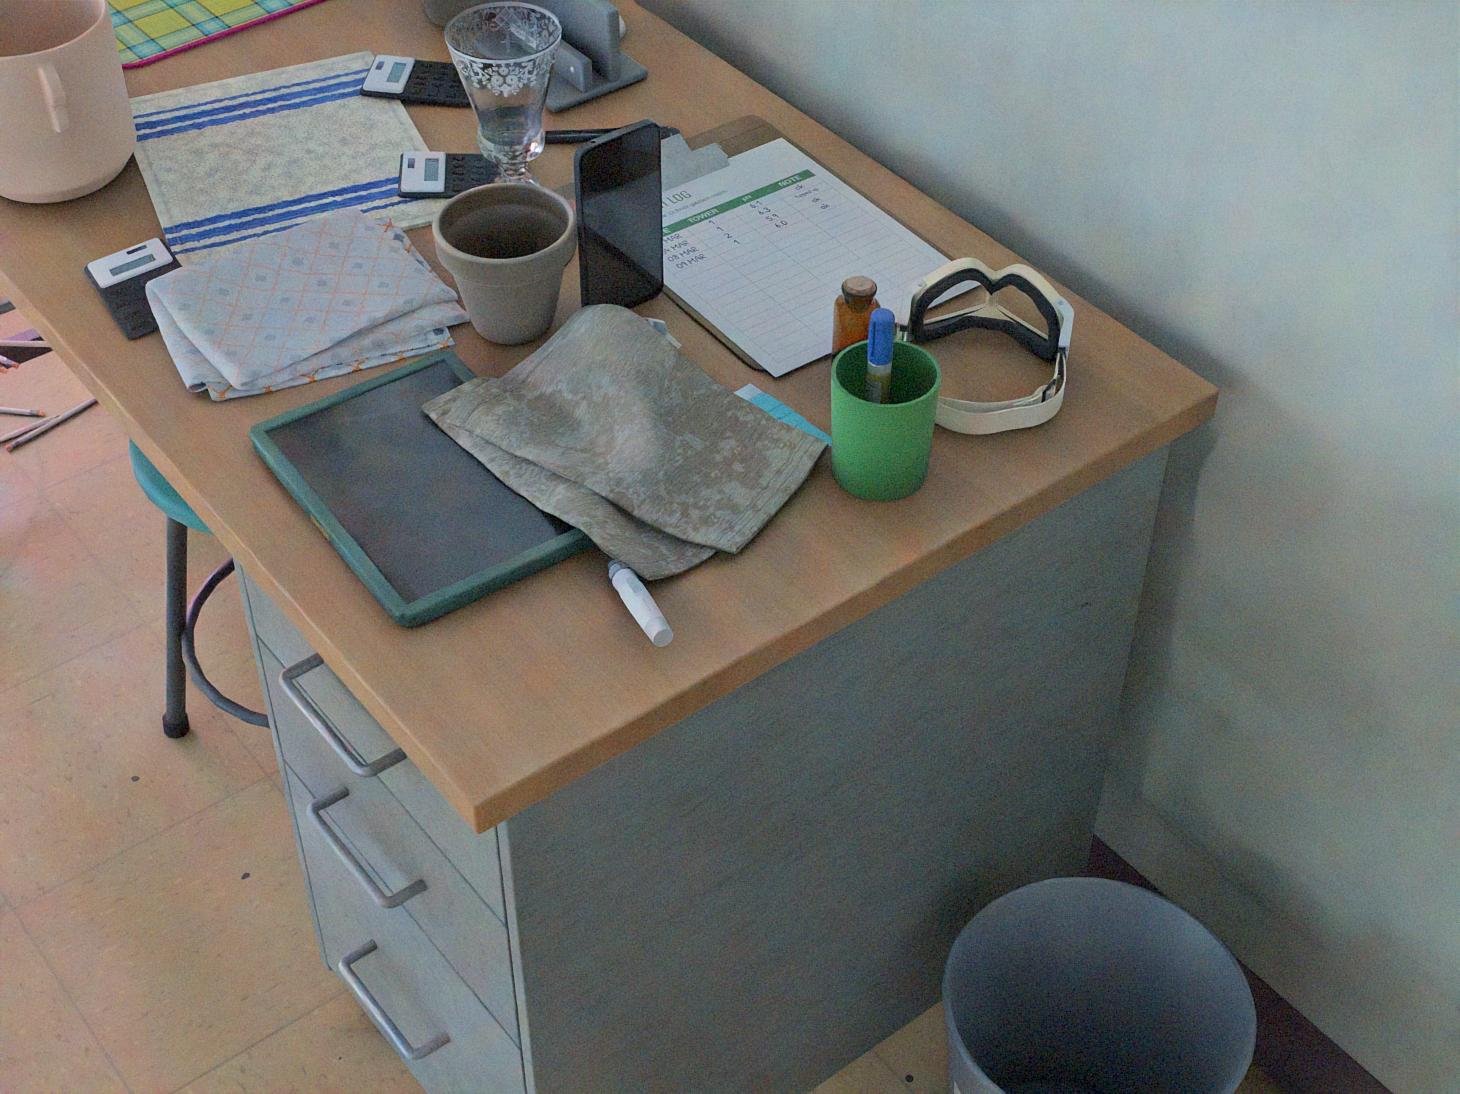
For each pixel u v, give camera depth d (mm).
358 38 2030
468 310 1658
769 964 1727
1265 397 1663
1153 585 1885
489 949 1535
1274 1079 2045
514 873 1415
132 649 2474
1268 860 1922
